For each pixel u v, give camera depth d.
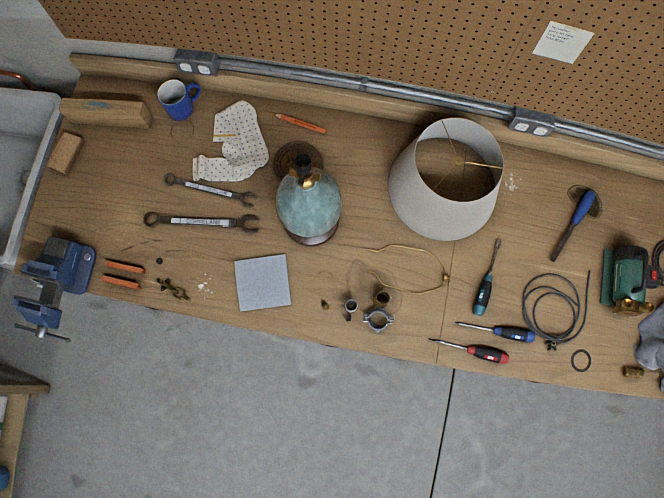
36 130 1.730
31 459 2.019
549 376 1.236
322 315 1.272
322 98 1.353
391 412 2.087
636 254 1.190
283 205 1.120
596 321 1.268
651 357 1.200
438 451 2.050
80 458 2.028
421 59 1.093
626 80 0.976
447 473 2.027
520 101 1.162
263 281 1.285
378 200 1.341
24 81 1.470
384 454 2.047
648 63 0.902
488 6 0.882
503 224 1.327
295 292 1.285
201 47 1.203
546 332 1.262
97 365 2.123
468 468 2.031
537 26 0.899
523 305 1.271
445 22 0.955
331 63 1.179
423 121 1.365
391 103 1.310
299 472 2.029
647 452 2.031
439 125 1.245
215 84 1.379
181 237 1.317
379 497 2.006
